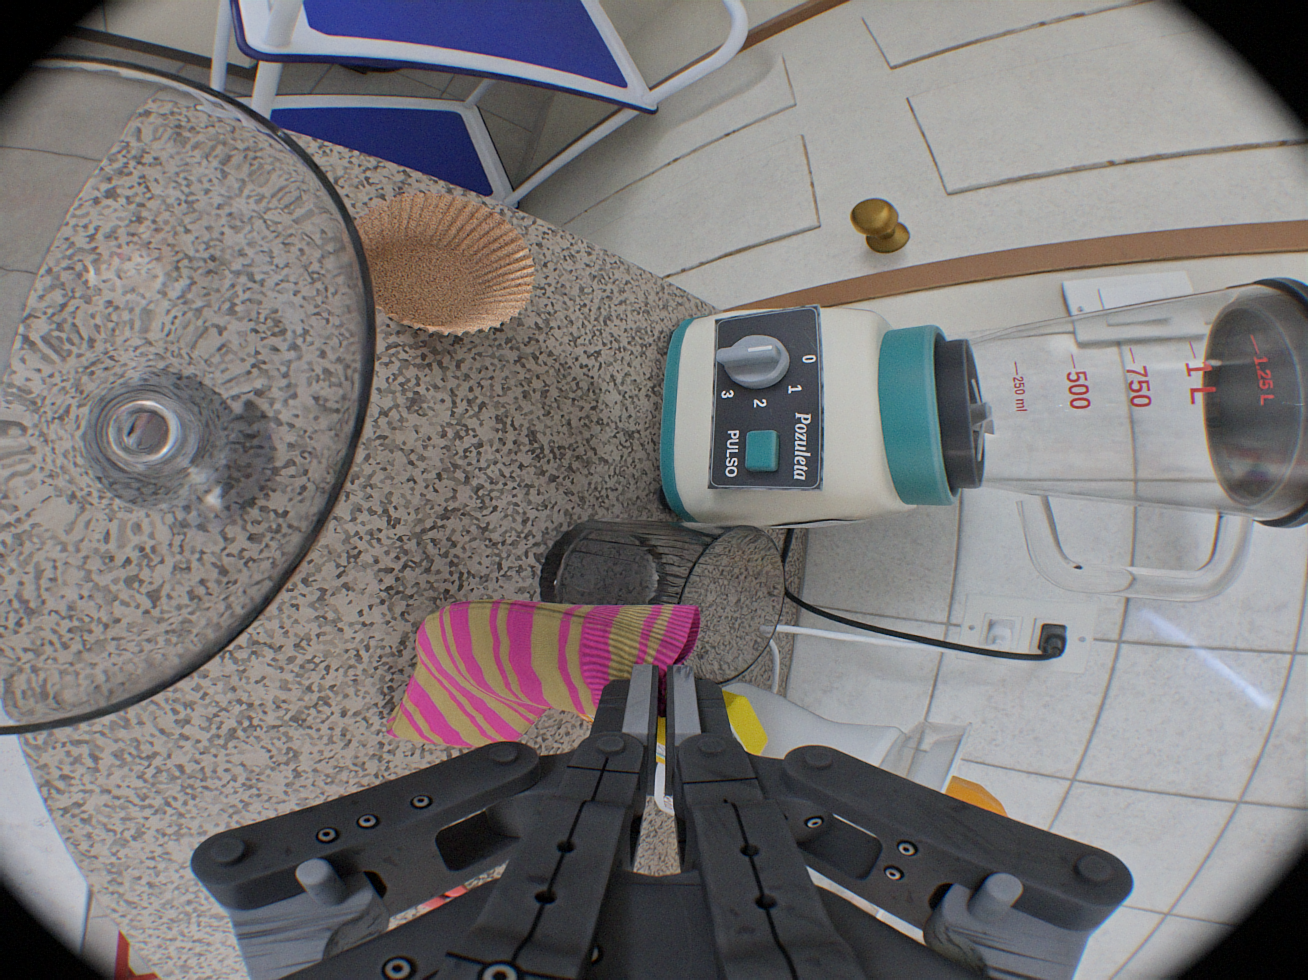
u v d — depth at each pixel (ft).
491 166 3.060
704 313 1.063
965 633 1.045
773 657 1.322
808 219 1.551
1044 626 0.872
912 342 0.648
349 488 0.536
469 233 0.570
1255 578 0.504
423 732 0.536
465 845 0.190
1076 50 0.639
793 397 0.723
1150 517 0.729
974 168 1.049
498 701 0.532
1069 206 0.862
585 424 0.816
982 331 1.061
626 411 0.885
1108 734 0.694
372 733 0.531
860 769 0.197
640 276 0.906
